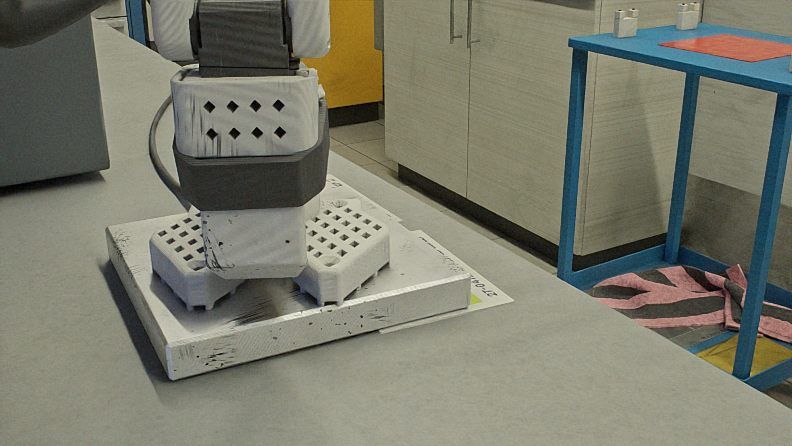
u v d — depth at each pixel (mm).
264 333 352
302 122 308
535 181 2508
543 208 2500
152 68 930
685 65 1569
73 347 369
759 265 1530
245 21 301
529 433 310
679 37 1818
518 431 311
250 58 306
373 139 3811
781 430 310
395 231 441
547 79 2372
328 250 375
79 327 386
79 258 457
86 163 563
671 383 340
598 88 2245
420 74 2947
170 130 694
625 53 1687
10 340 374
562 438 307
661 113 2400
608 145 2332
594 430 311
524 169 2542
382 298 374
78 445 304
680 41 1760
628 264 2161
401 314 382
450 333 380
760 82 1443
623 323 387
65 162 556
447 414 322
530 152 2502
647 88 2339
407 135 3107
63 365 355
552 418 319
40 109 537
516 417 320
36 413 322
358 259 372
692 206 2520
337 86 3893
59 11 68
